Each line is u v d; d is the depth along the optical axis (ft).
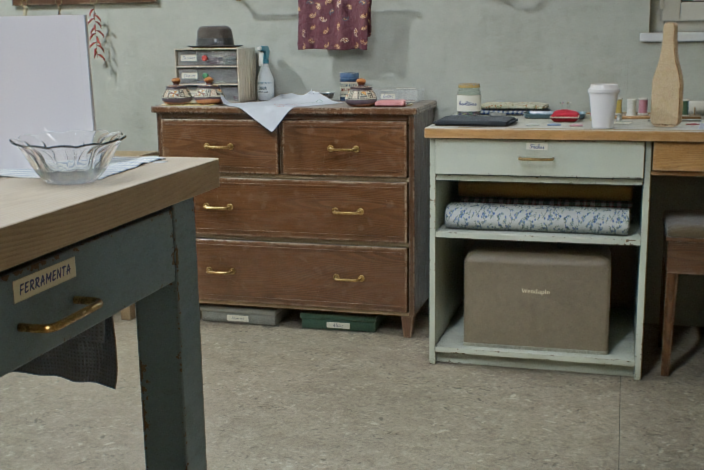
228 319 11.697
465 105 10.535
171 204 3.858
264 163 11.000
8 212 3.024
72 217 3.161
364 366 10.103
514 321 9.918
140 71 12.536
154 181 3.708
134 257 3.786
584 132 9.140
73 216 3.167
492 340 10.017
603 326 9.699
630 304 11.355
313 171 10.862
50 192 3.402
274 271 11.236
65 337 3.332
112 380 4.712
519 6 11.109
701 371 9.814
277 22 11.914
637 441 8.171
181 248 4.183
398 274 10.838
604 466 7.712
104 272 3.568
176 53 11.634
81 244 3.419
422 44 11.493
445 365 10.098
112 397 9.337
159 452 4.358
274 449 8.116
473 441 8.218
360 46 11.420
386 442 8.222
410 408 8.958
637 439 8.211
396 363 10.181
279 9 11.874
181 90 11.232
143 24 12.394
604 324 9.692
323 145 10.769
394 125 10.507
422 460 7.867
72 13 12.629
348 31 11.400
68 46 3.931
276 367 10.111
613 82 11.000
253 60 11.880
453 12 11.321
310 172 10.874
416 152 10.668
